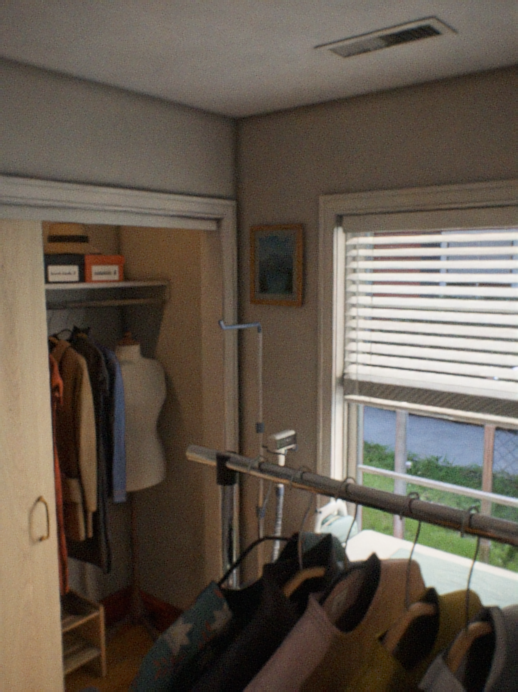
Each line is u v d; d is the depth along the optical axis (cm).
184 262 290.8
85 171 209.1
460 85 203.8
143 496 327.1
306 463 258.5
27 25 159.4
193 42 172.1
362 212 230.6
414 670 78.0
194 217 253.0
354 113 228.6
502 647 75.6
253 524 280.5
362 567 83.2
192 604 79.5
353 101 228.3
